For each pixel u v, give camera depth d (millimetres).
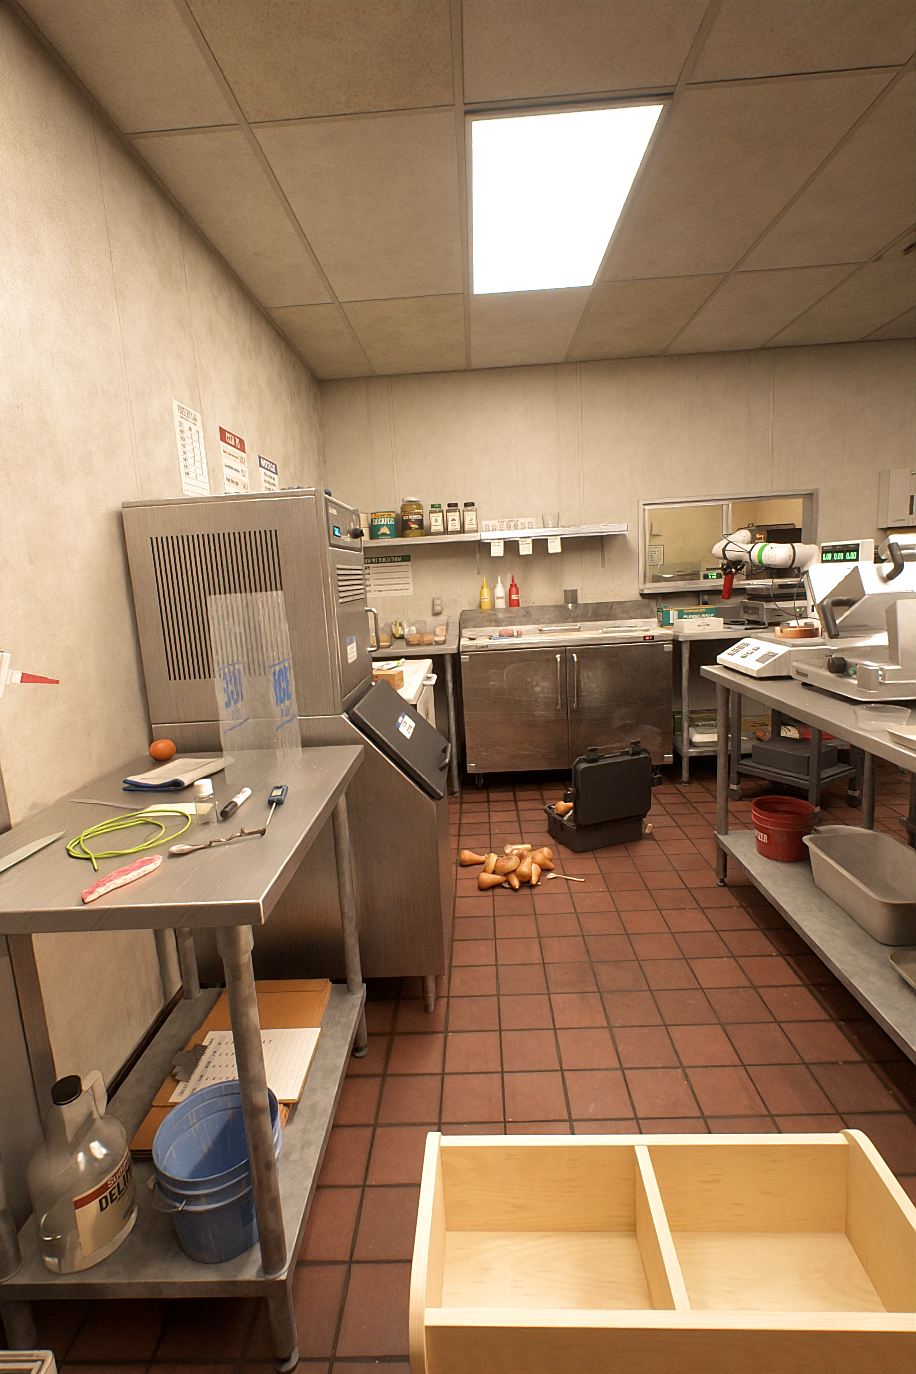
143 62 1586
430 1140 995
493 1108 1602
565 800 2890
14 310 1375
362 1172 1450
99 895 943
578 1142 1004
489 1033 1864
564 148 1979
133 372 1854
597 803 2932
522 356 3931
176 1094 1398
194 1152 1202
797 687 2036
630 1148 996
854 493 4189
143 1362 1117
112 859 1074
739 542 3703
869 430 4123
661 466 4199
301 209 2249
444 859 2081
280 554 1714
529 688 3748
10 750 1297
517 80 1716
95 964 1535
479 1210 1029
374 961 1901
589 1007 1949
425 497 4277
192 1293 1059
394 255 2608
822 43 1652
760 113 1899
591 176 2130
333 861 1853
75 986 1458
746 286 3106
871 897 1784
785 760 3310
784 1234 1004
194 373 2270
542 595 4359
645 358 4094
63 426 1521
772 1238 999
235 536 1709
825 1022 1829
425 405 4182
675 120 1908
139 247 1927
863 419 4114
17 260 1393
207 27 1497
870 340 4016
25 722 1343
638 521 4249
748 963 2115
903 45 1675
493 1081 1687
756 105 1864
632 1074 1683
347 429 4222
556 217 2366
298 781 1438
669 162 2107
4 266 1352
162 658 1770
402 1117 1592
